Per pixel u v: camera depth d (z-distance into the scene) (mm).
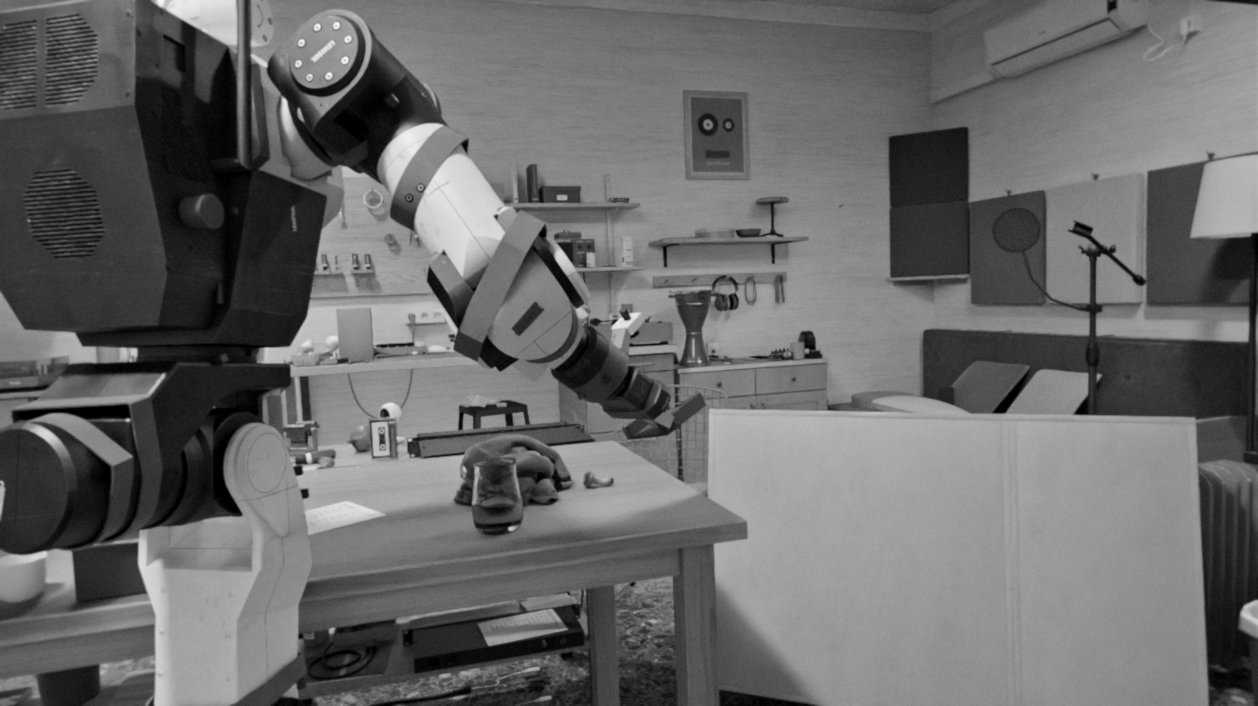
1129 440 1781
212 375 783
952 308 4775
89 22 667
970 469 1902
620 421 3661
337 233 3840
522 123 4104
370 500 1441
